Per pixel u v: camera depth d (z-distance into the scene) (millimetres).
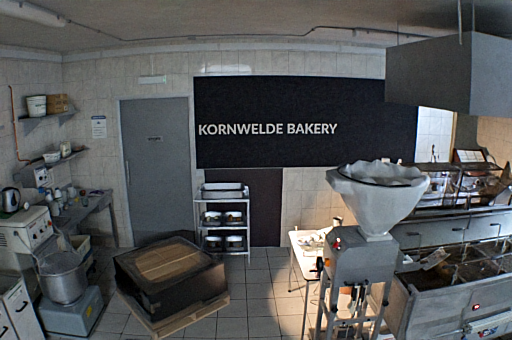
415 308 1821
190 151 4054
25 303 2082
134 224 4290
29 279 2425
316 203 4297
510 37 2084
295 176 4193
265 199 4248
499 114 1502
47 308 2389
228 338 2701
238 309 3120
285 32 3286
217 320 2947
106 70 3762
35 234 2310
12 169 2776
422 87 1974
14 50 2632
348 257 1921
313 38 3650
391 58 2399
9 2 1286
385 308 2168
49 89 3465
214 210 4261
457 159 4095
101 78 3784
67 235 2859
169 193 4195
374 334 2112
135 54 3731
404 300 1892
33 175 2725
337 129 4034
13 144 2792
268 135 4025
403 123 4039
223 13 2376
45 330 2407
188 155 4077
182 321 2887
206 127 3974
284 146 4066
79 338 2430
